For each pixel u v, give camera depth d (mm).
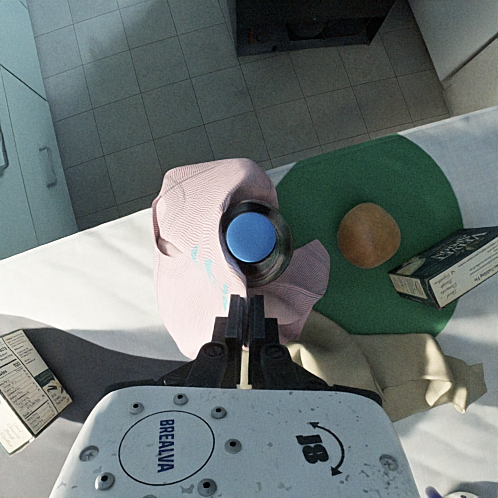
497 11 871
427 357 378
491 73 981
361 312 390
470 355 394
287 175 391
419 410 388
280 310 262
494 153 400
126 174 1282
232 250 184
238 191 245
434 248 374
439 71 1200
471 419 392
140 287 383
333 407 107
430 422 390
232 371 148
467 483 390
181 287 322
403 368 380
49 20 1285
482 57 993
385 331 391
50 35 1284
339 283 390
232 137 1297
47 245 381
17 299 378
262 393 113
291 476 81
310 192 391
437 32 1133
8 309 378
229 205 229
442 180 397
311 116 1308
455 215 396
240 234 185
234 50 1305
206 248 224
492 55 953
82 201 1275
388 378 382
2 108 869
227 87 1301
